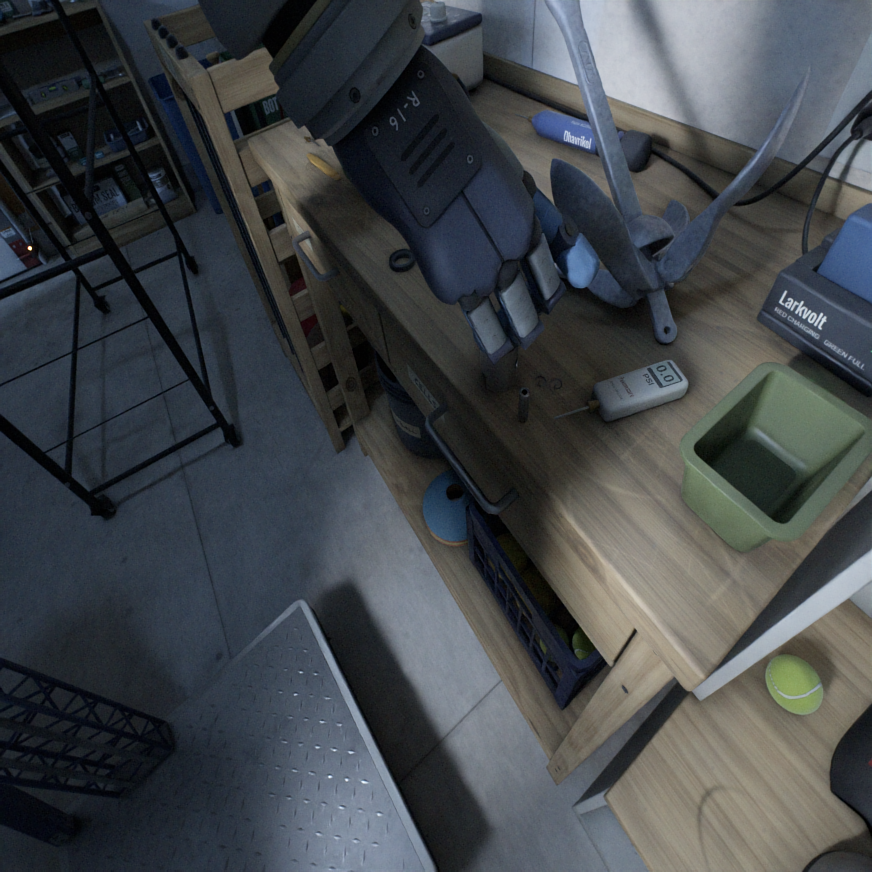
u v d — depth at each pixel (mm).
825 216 523
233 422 1717
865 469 343
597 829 875
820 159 519
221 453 1637
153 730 952
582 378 428
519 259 189
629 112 686
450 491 1244
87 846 869
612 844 861
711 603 302
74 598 1377
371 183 176
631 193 437
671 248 413
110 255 1093
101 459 1691
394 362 697
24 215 2489
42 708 669
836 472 285
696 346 434
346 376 1299
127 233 2603
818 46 481
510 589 903
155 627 1294
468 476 492
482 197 176
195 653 1238
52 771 740
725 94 575
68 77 2342
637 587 314
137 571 1404
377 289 548
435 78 163
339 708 952
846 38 461
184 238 2591
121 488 1600
